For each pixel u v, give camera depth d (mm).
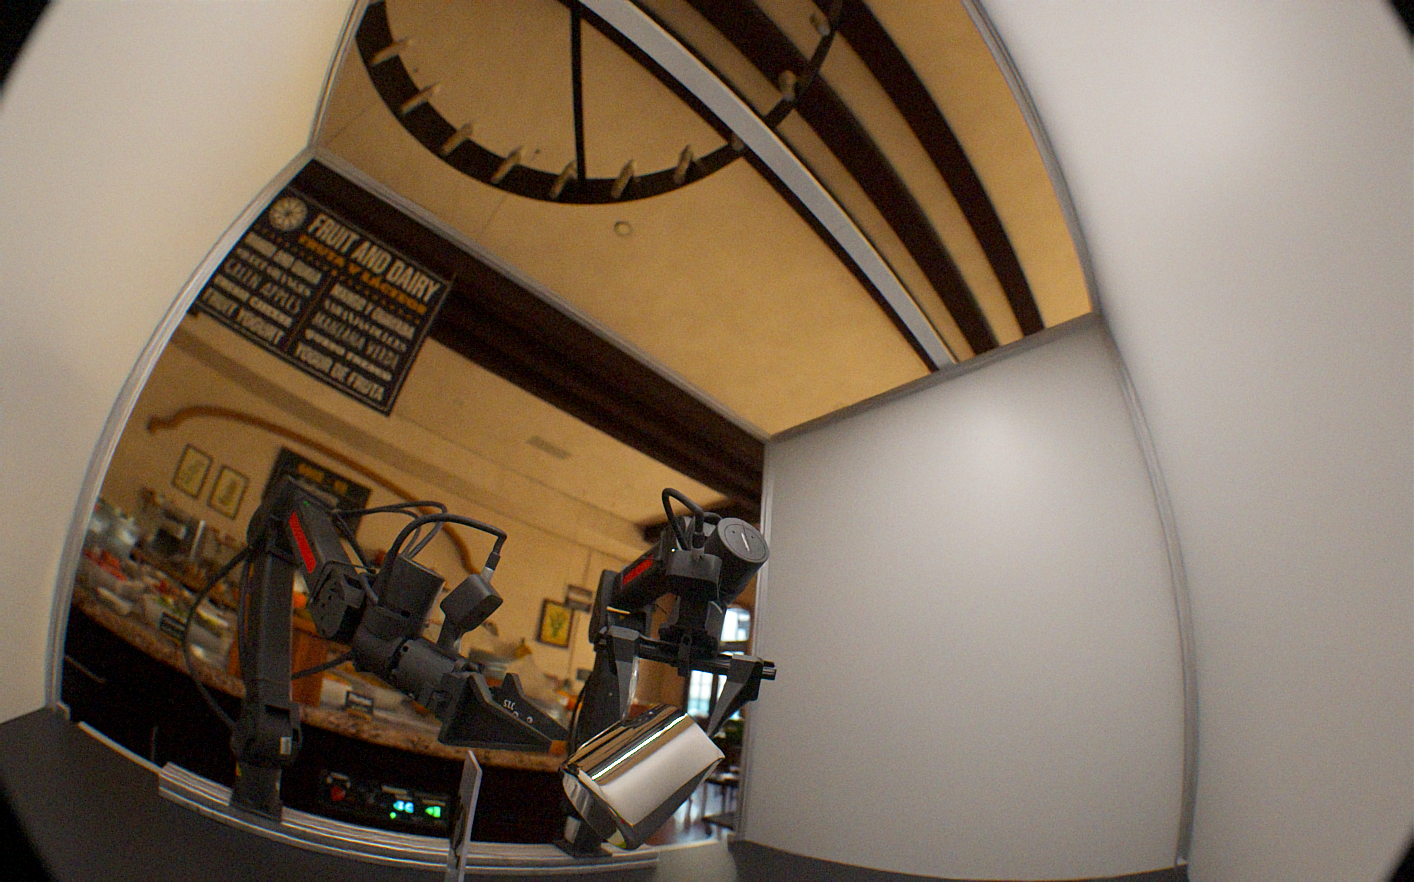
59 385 148
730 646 8320
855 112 2345
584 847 566
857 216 2987
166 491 3600
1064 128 380
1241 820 144
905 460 983
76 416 190
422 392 5442
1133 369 599
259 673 348
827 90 2107
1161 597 516
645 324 4149
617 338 985
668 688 8717
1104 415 696
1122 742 464
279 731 330
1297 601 128
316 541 415
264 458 4927
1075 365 770
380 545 6006
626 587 684
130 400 300
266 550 433
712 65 2185
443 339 4126
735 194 2956
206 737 591
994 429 858
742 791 867
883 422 1065
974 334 3456
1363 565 63
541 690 1380
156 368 3660
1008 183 2525
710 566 417
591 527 7954
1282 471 146
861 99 2266
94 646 384
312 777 781
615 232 3302
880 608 881
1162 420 478
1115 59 165
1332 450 89
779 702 939
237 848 201
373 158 2630
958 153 2232
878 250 3173
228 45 193
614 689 665
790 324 3982
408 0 1663
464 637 6545
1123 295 486
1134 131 204
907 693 763
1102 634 567
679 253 3439
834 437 1152
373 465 6235
